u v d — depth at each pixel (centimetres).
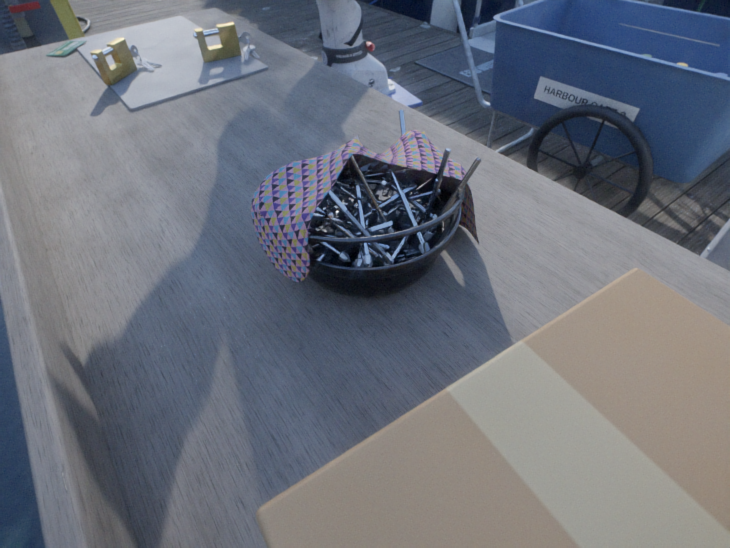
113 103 79.0
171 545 28.9
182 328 41.7
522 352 17.5
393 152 46.0
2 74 91.6
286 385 37.0
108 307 44.0
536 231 49.6
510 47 167.5
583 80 151.9
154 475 32.1
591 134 160.5
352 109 73.5
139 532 29.5
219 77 84.5
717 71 162.2
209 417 35.2
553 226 50.1
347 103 75.2
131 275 47.2
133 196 57.8
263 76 85.2
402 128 48.1
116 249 50.3
